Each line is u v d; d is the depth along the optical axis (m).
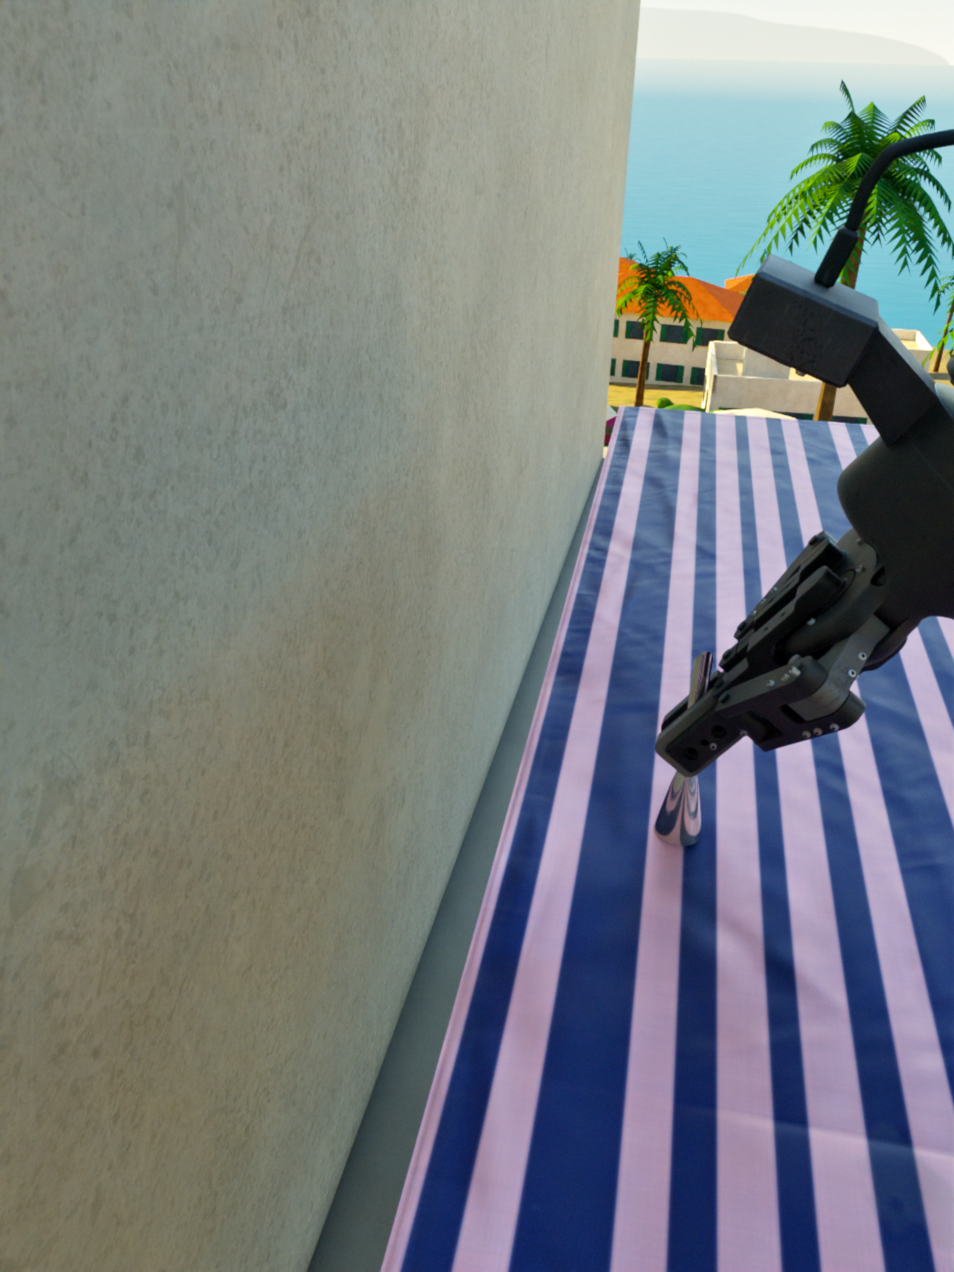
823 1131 0.326
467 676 1.493
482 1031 0.357
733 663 0.412
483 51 1.122
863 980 0.380
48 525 0.465
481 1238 0.294
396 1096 1.238
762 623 0.400
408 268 0.953
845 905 0.413
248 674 0.709
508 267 1.405
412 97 0.900
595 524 0.745
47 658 0.477
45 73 0.424
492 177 1.241
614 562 0.690
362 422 0.880
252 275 0.636
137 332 0.517
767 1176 0.312
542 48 1.442
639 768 0.490
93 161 0.463
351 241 0.798
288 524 0.746
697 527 0.744
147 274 0.519
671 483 0.820
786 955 0.390
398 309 0.939
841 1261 0.291
